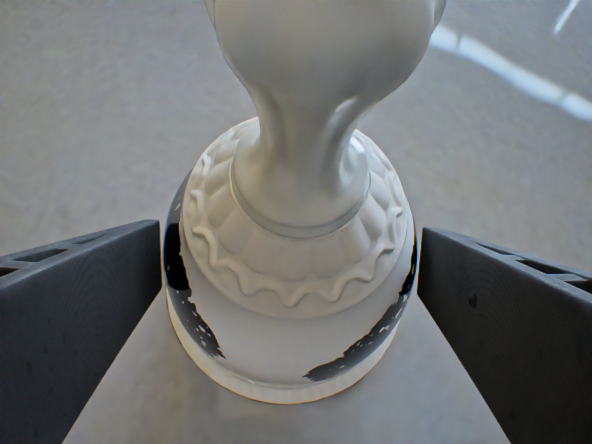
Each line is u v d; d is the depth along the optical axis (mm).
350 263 78
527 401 51
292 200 68
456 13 197
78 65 174
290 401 130
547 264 61
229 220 76
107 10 187
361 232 76
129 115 166
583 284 52
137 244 87
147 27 183
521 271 57
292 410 131
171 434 126
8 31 182
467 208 159
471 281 74
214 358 108
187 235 85
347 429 130
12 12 187
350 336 91
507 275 61
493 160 168
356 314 87
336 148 58
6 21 184
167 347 136
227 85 173
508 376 57
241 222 74
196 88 172
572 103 183
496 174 165
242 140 73
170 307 138
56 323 53
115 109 167
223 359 102
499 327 62
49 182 154
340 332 89
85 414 126
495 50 190
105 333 69
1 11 187
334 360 96
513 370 56
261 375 102
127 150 160
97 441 123
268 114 50
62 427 51
